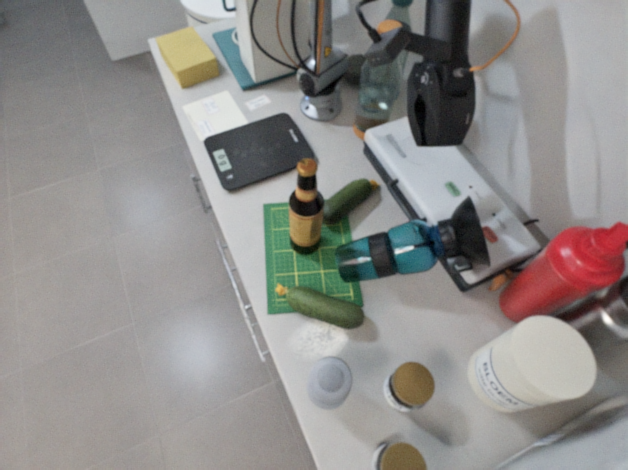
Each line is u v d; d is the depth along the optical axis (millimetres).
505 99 760
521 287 619
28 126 2224
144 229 1857
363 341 674
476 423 605
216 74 1036
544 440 563
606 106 590
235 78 1020
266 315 699
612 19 542
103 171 2045
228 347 1566
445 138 586
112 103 2318
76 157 2098
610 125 594
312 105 945
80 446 1384
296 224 667
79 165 2068
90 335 1593
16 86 2406
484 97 808
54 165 2070
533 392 495
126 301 1669
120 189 1983
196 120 955
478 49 778
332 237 778
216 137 902
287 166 855
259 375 1509
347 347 668
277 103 985
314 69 816
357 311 653
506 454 583
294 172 869
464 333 679
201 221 1879
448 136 586
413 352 663
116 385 1492
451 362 654
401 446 517
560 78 641
